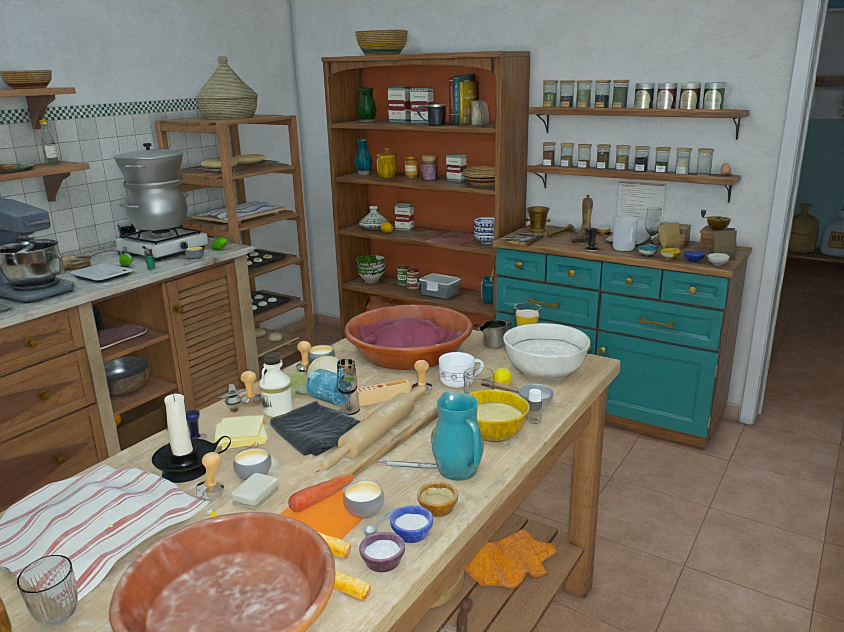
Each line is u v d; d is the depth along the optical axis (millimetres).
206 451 1578
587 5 3219
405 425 1735
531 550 2199
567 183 3533
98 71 3237
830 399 3605
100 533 1300
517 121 3440
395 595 1178
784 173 2967
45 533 1295
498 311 3500
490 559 2117
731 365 3317
